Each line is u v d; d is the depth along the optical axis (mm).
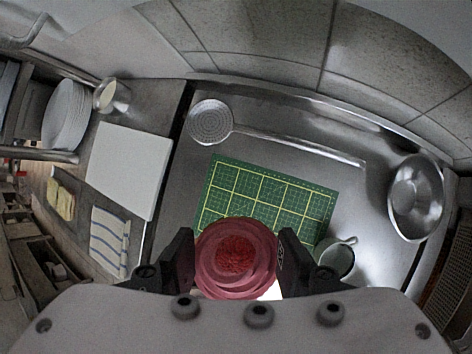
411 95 176
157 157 440
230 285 96
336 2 110
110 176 489
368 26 118
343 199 341
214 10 183
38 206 2306
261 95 361
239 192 399
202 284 116
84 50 318
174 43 286
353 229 333
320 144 354
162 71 430
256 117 391
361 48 158
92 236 506
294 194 368
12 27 113
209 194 417
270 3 149
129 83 498
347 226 337
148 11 192
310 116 359
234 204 402
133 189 462
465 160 182
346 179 339
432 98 144
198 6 178
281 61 269
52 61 327
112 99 423
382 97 230
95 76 521
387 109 253
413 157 236
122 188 474
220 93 414
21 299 1004
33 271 1286
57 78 550
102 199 521
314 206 356
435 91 128
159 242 458
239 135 402
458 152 187
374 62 168
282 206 374
